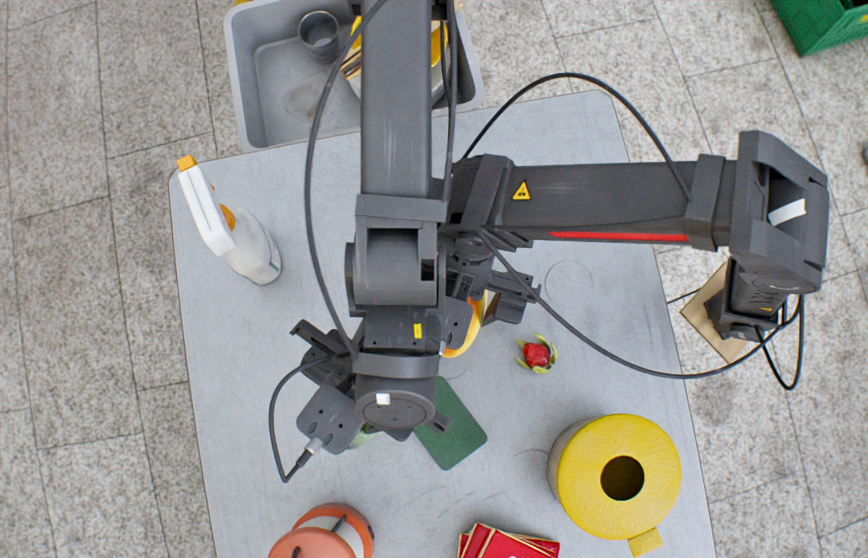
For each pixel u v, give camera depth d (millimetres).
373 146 509
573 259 849
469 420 775
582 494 666
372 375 516
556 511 770
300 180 897
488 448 796
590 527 658
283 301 857
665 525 756
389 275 505
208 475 805
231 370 838
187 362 844
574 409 801
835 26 1543
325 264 866
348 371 623
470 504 779
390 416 529
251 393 829
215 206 664
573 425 773
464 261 681
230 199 896
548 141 891
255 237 776
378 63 507
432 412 521
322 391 574
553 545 744
